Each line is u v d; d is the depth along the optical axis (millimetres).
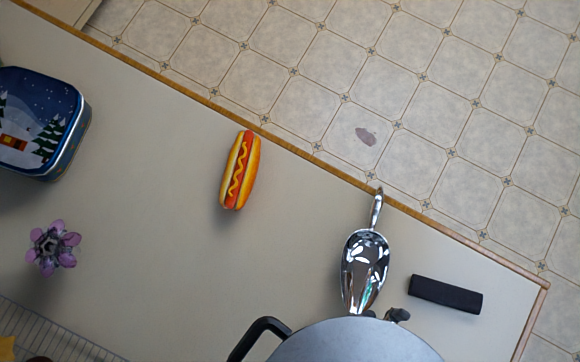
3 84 953
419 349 527
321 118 1998
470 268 941
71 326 910
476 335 911
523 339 909
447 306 923
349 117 2000
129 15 2110
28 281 930
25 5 1077
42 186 976
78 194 972
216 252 946
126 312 917
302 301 924
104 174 983
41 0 1701
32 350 899
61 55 1048
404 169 1947
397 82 2041
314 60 2063
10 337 881
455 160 1958
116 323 912
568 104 2021
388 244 952
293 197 974
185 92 1028
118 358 896
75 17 1896
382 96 2025
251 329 596
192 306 920
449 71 2055
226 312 918
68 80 1033
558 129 1994
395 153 1963
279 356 525
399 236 956
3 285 927
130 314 916
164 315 916
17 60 1044
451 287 912
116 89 1029
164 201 970
